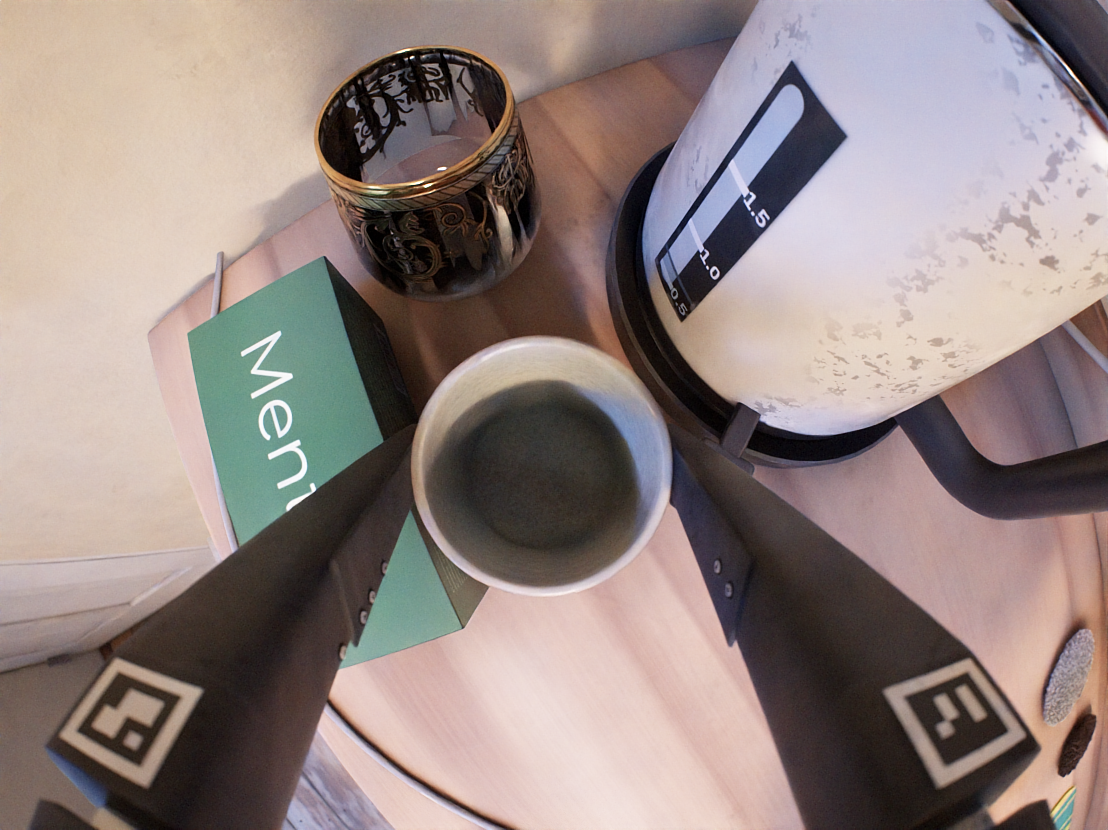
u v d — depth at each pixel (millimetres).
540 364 159
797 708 58
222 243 244
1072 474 97
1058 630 207
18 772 417
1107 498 79
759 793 203
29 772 453
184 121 157
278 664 58
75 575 486
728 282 150
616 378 144
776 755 206
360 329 186
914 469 230
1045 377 238
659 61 270
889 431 210
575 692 215
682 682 215
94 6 76
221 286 247
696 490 114
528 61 248
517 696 215
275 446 158
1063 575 214
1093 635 202
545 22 222
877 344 118
